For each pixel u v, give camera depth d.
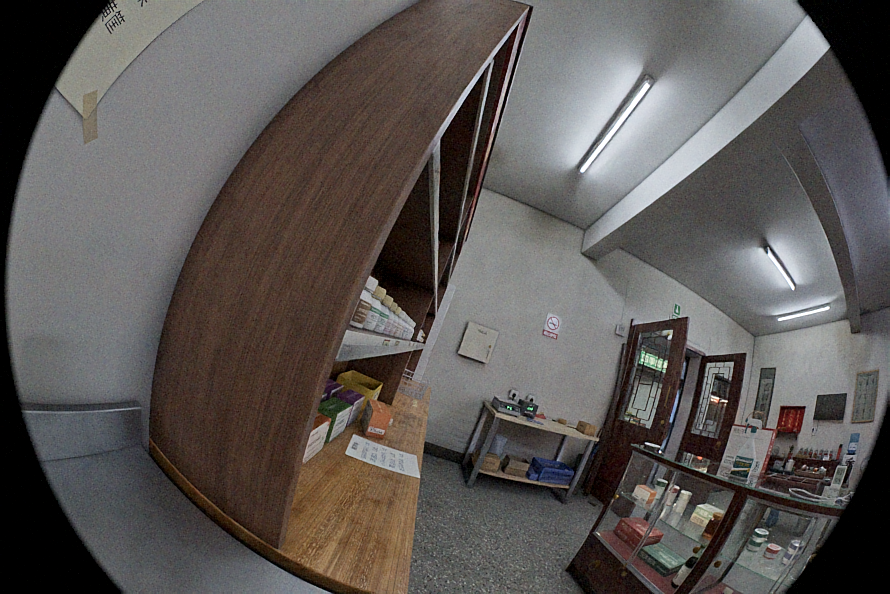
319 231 0.251
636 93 1.235
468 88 0.321
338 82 0.306
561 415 2.702
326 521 0.266
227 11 0.101
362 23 0.322
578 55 1.213
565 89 1.538
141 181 0.129
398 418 0.944
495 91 0.691
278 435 0.203
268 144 0.274
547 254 3.110
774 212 1.171
